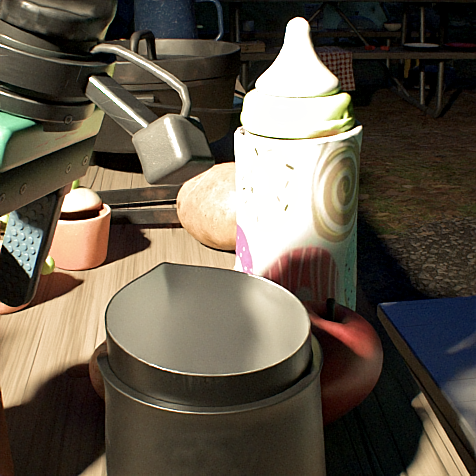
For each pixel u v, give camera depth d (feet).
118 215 2.472
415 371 1.996
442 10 20.054
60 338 1.818
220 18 5.532
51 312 1.949
